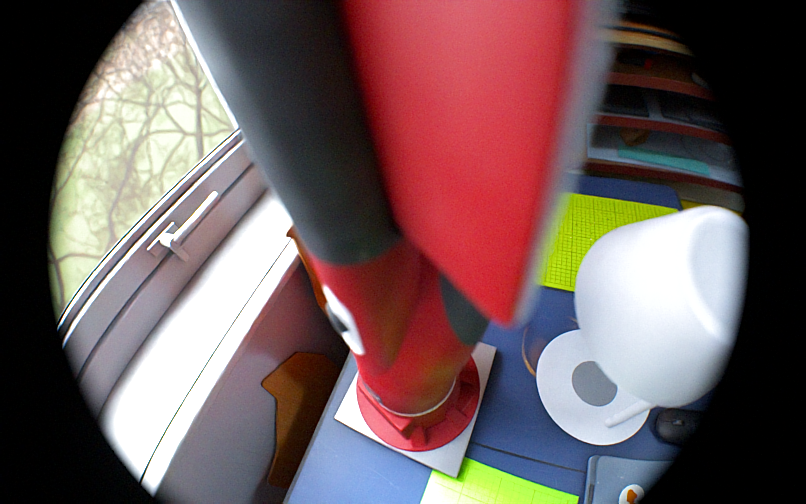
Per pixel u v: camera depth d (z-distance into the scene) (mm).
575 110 61
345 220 164
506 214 92
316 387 690
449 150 96
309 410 671
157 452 342
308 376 661
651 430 407
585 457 408
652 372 230
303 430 655
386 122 124
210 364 420
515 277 109
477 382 487
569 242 663
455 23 66
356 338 272
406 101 102
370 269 198
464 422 450
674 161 984
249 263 541
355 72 124
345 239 175
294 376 618
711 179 884
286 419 602
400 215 173
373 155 149
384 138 134
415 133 108
